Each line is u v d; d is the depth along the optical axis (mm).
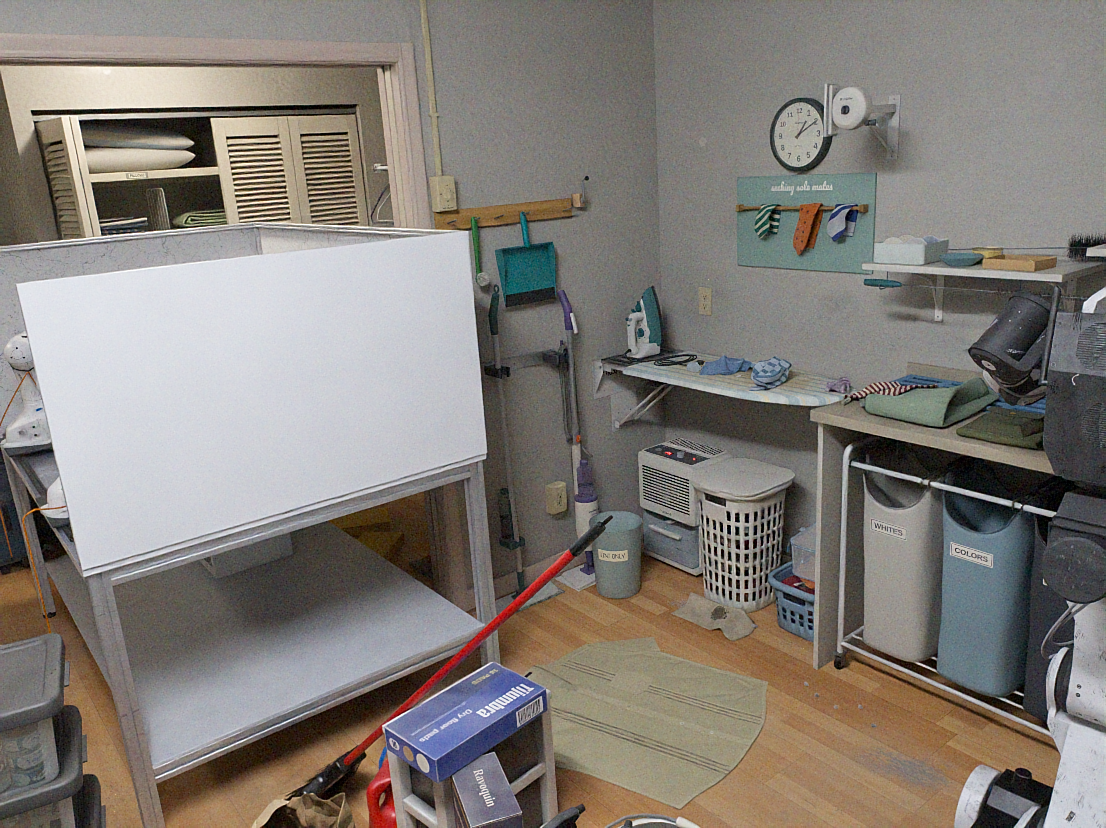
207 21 2581
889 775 2484
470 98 3156
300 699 2611
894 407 2552
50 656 1774
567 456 3750
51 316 2009
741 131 3382
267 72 4317
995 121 2646
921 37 2765
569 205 3491
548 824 1742
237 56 2639
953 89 2722
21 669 1751
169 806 2550
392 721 2076
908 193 2910
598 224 3623
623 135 3618
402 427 2616
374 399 2543
